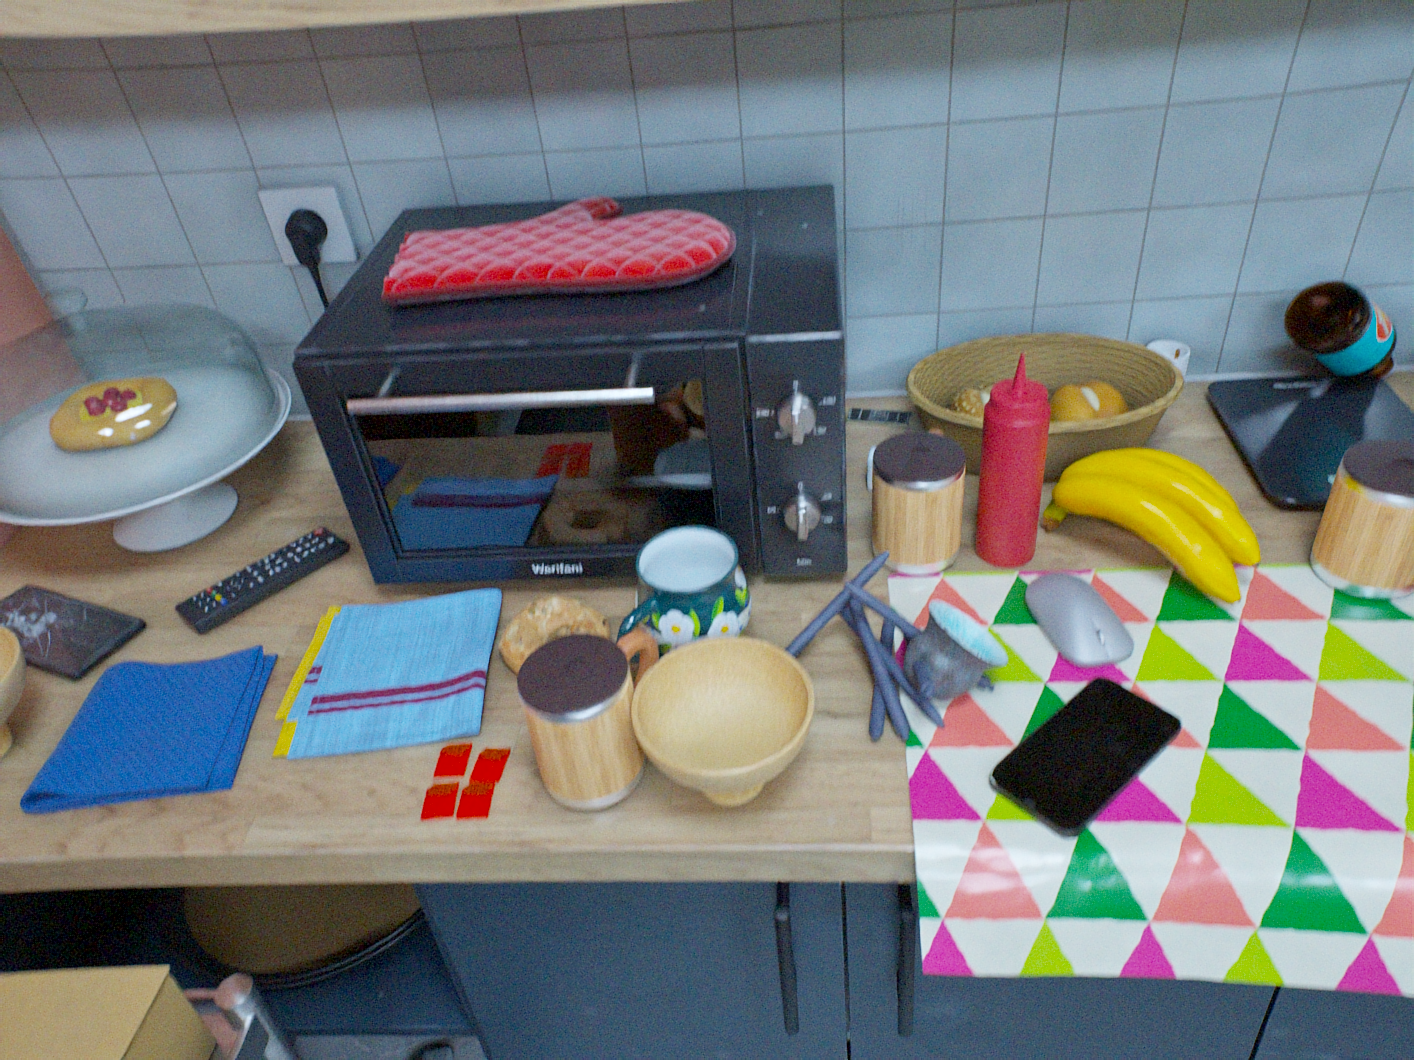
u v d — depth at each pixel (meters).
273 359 1.246
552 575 0.970
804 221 0.981
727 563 0.907
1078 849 0.728
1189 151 1.040
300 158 1.098
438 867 0.789
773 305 0.851
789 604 0.951
